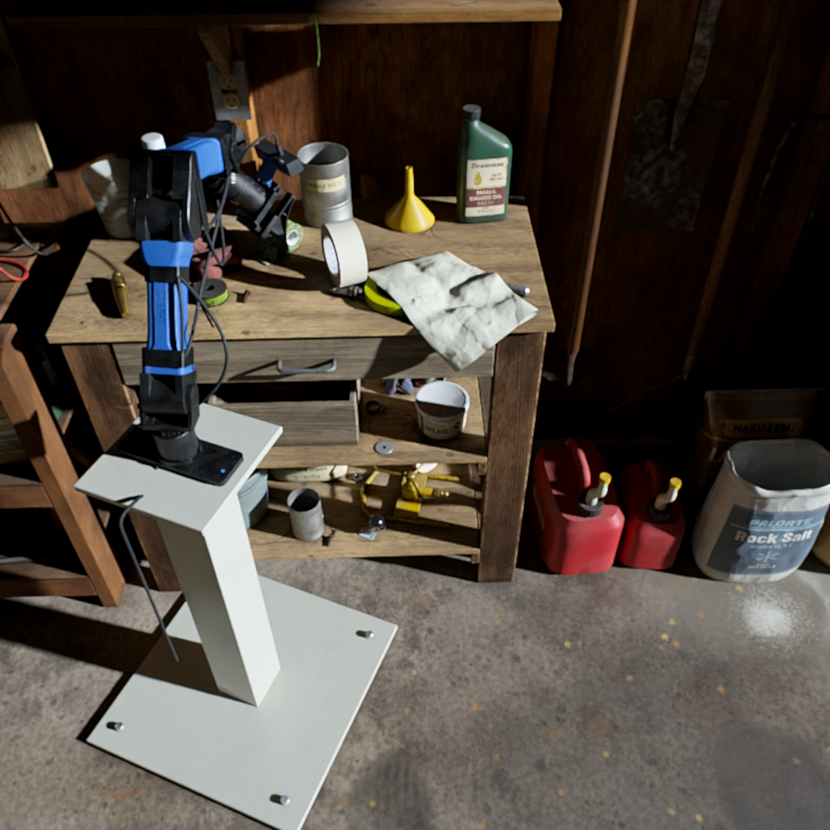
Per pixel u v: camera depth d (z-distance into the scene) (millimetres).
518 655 1864
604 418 2285
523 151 1741
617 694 1795
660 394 2309
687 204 1714
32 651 1876
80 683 1819
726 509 1848
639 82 1683
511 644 1885
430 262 1522
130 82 1651
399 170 1804
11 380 1449
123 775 1672
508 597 1977
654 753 1700
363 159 1783
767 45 1638
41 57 1611
